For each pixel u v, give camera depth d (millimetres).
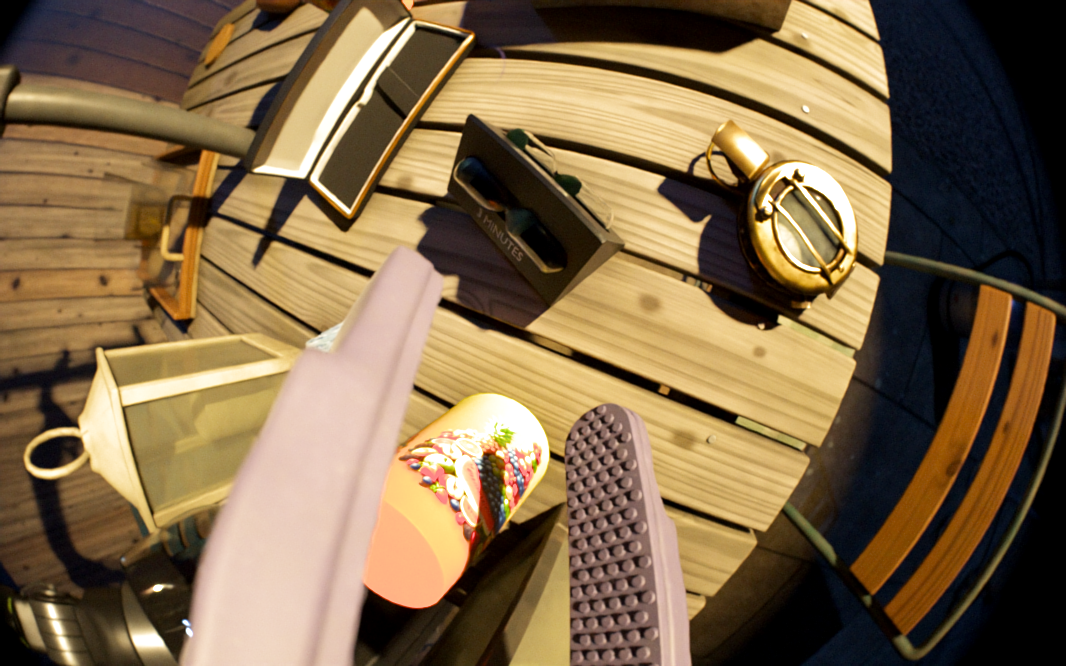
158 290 447
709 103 164
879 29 359
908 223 509
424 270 62
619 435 89
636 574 60
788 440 350
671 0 148
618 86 184
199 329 415
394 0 188
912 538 128
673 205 182
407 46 231
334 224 279
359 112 254
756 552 769
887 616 102
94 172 485
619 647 51
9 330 286
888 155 113
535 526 233
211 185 379
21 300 329
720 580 181
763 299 167
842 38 105
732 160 141
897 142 475
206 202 381
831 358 150
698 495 188
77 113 97
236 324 360
